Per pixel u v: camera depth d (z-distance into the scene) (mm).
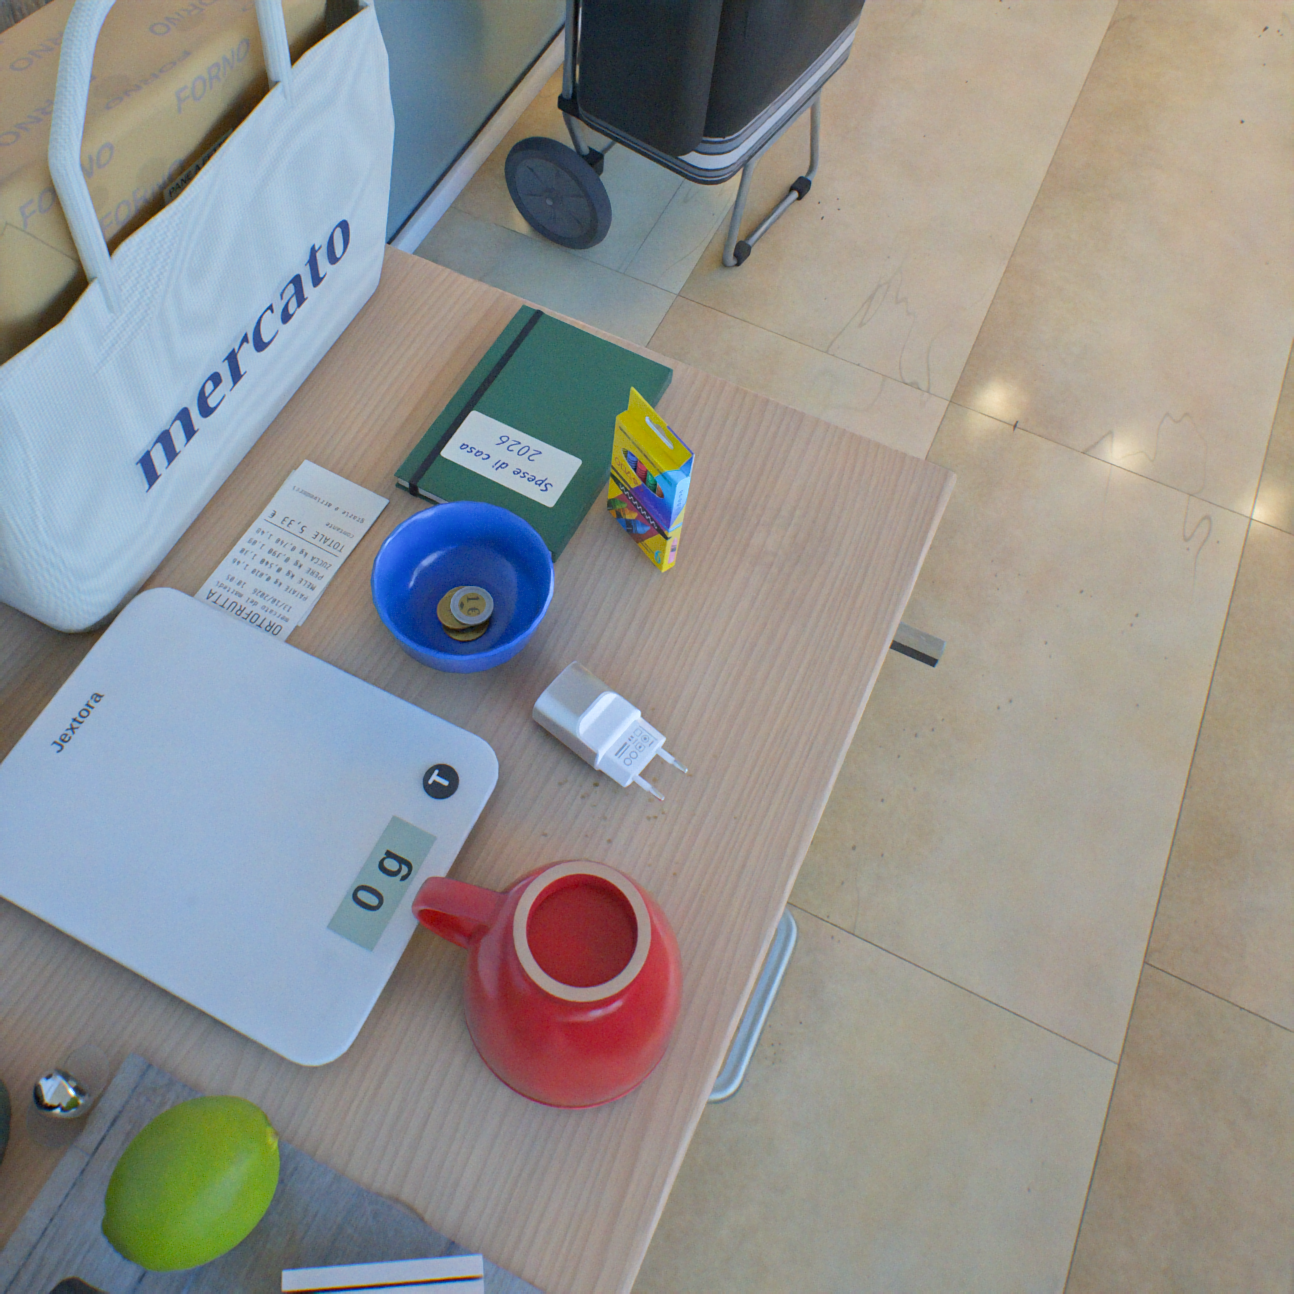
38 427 611
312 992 632
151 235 637
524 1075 599
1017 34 2368
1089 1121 1370
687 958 665
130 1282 576
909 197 2124
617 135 1858
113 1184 554
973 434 1862
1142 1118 1374
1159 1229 1317
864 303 1993
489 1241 593
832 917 1477
